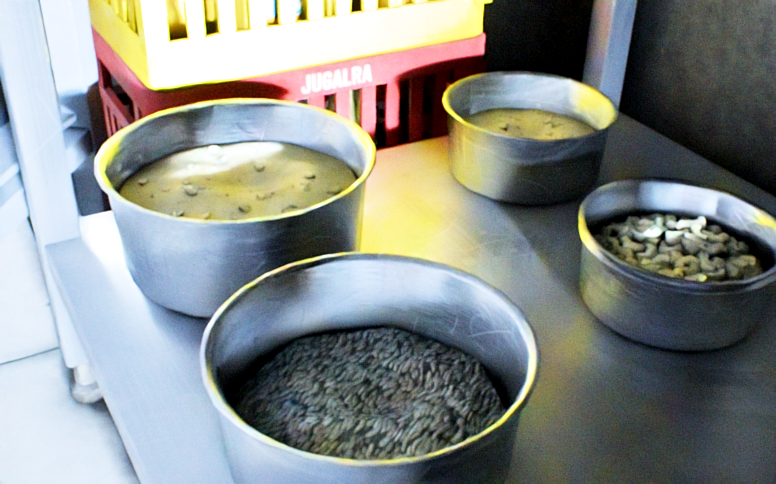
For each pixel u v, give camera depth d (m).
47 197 0.765
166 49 0.864
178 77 0.884
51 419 0.871
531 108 0.972
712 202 0.762
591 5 1.101
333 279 0.622
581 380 0.653
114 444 0.845
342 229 0.702
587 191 0.891
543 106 0.969
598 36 1.021
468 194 0.885
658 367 0.669
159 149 0.793
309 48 0.945
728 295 0.650
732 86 0.944
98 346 0.669
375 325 0.646
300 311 0.622
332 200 0.666
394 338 0.628
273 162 0.782
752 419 0.624
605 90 1.045
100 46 1.027
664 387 0.650
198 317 0.703
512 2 1.237
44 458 0.828
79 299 0.718
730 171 0.974
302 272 0.609
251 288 0.585
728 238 0.741
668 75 1.019
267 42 0.916
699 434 0.610
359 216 0.729
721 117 0.967
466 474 0.494
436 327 0.634
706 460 0.589
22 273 1.078
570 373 0.660
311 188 0.735
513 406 0.498
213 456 0.579
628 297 0.674
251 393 0.577
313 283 0.617
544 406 0.629
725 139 0.969
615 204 0.767
